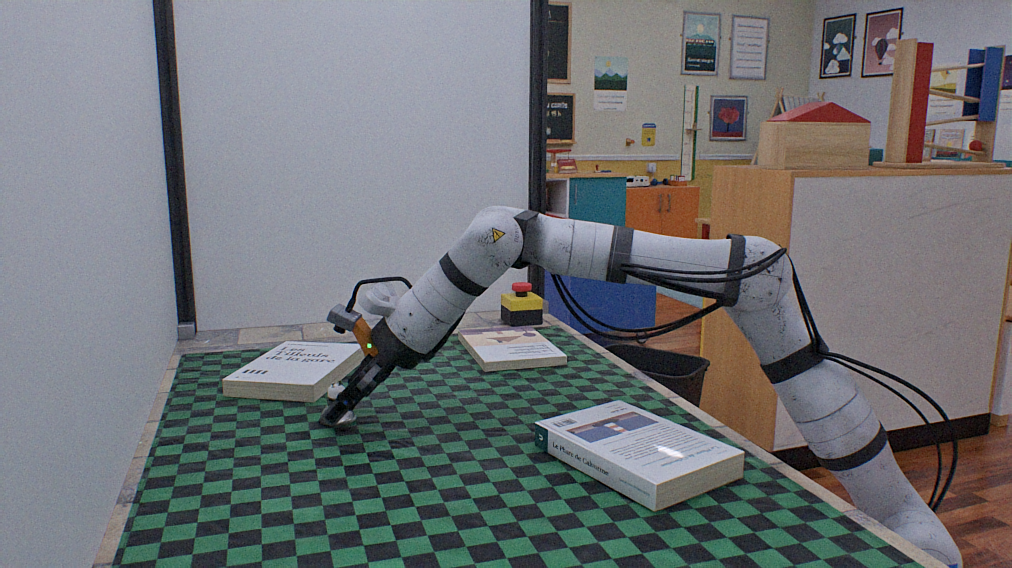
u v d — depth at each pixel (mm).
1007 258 2736
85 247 727
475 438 968
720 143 7553
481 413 1054
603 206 6572
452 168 1570
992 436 2857
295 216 1491
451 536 734
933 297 2637
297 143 1466
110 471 776
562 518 769
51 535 562
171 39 1338
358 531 741
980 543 2105
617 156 7153
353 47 1464
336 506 790
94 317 748
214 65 1395
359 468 880
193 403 1083
